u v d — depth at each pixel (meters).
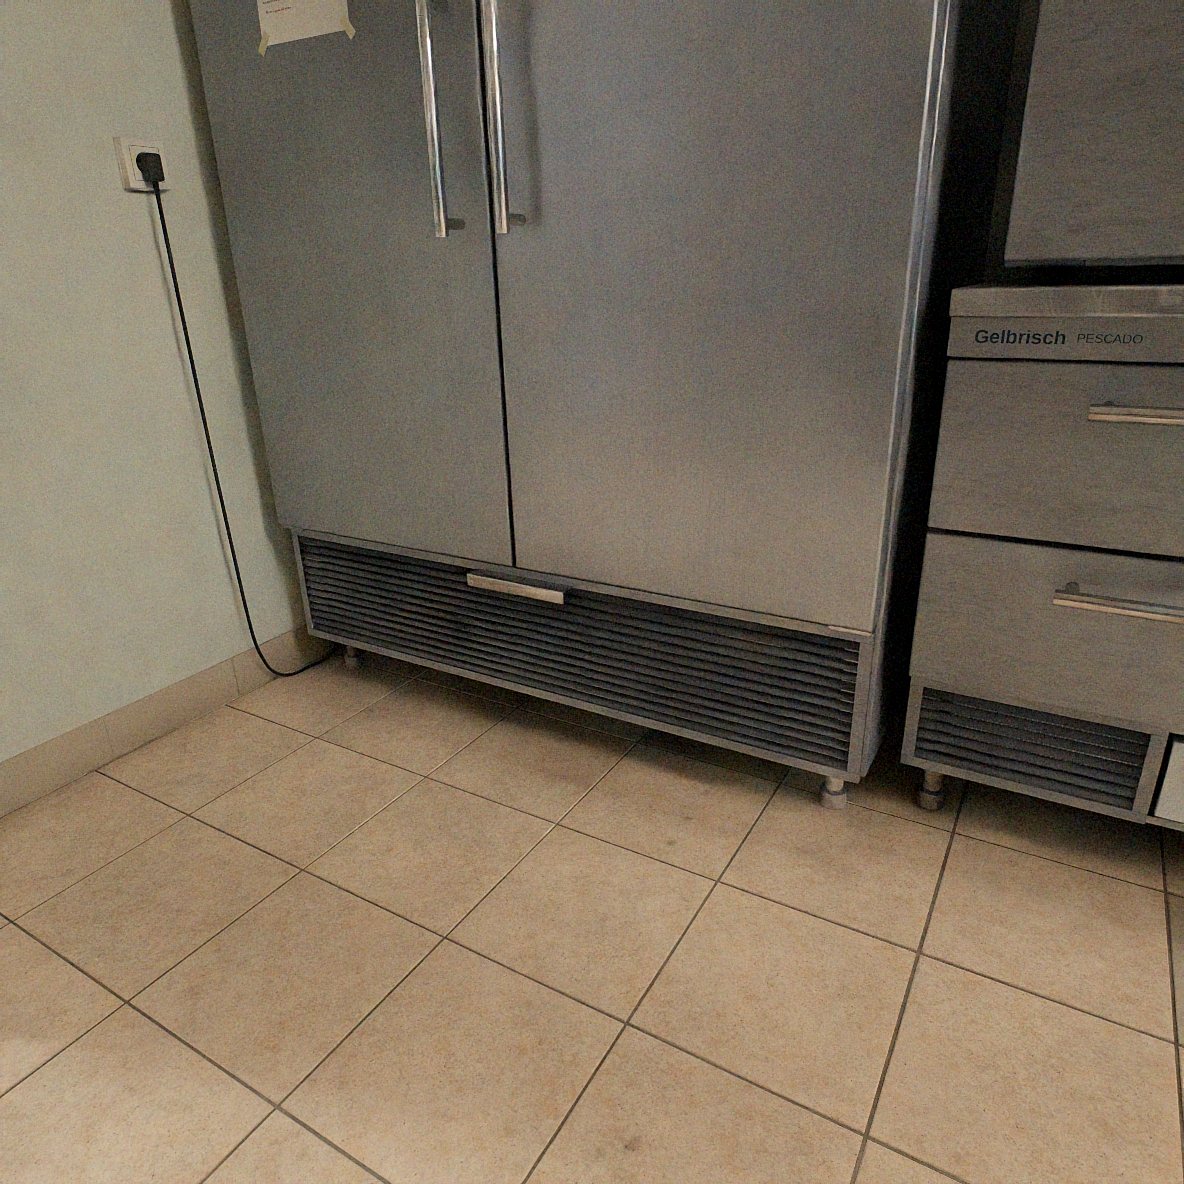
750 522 1.248
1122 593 1.101
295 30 1.376
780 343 1.137
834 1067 0.980
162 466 1.646
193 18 1.481
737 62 1.048
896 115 0.978
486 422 1.442
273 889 1.294
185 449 1.682
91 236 1.460
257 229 1.571
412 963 1.146
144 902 1.273
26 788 1.520
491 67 1.156
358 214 1.436
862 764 1.353
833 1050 1.001
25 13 1.318
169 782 1.578
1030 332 1.056
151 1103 0.959
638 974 1.118
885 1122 0.914
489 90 1.169
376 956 1.160
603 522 1.385
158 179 1.498
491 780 1.556
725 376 1.193
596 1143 0.902
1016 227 1.040
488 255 1.329
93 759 1.621
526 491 1.447
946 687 1.305
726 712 1.433
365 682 1.946
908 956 1.133
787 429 1.172
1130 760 1.204
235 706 1.854
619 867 1.320
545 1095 0.957
